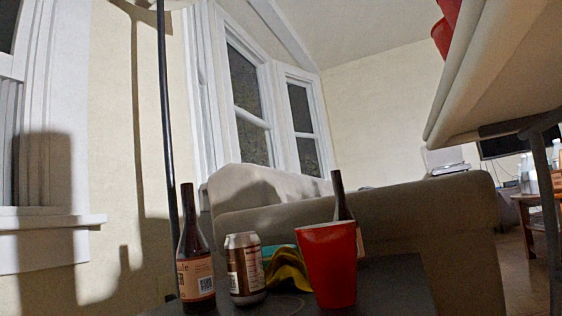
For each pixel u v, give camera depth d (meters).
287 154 3.343
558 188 1.341
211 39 2.171
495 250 0.675
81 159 0.707
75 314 0.621
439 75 3.661
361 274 0.582
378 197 0.780
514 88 0.367
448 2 0.350
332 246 0.406
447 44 0.434
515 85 0.355
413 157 3.699
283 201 1.117
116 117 0.858
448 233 0.723
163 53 0.772
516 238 2.491
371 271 0.593
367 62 4.061
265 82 3.298
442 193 0.714
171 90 1.123
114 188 0.805
